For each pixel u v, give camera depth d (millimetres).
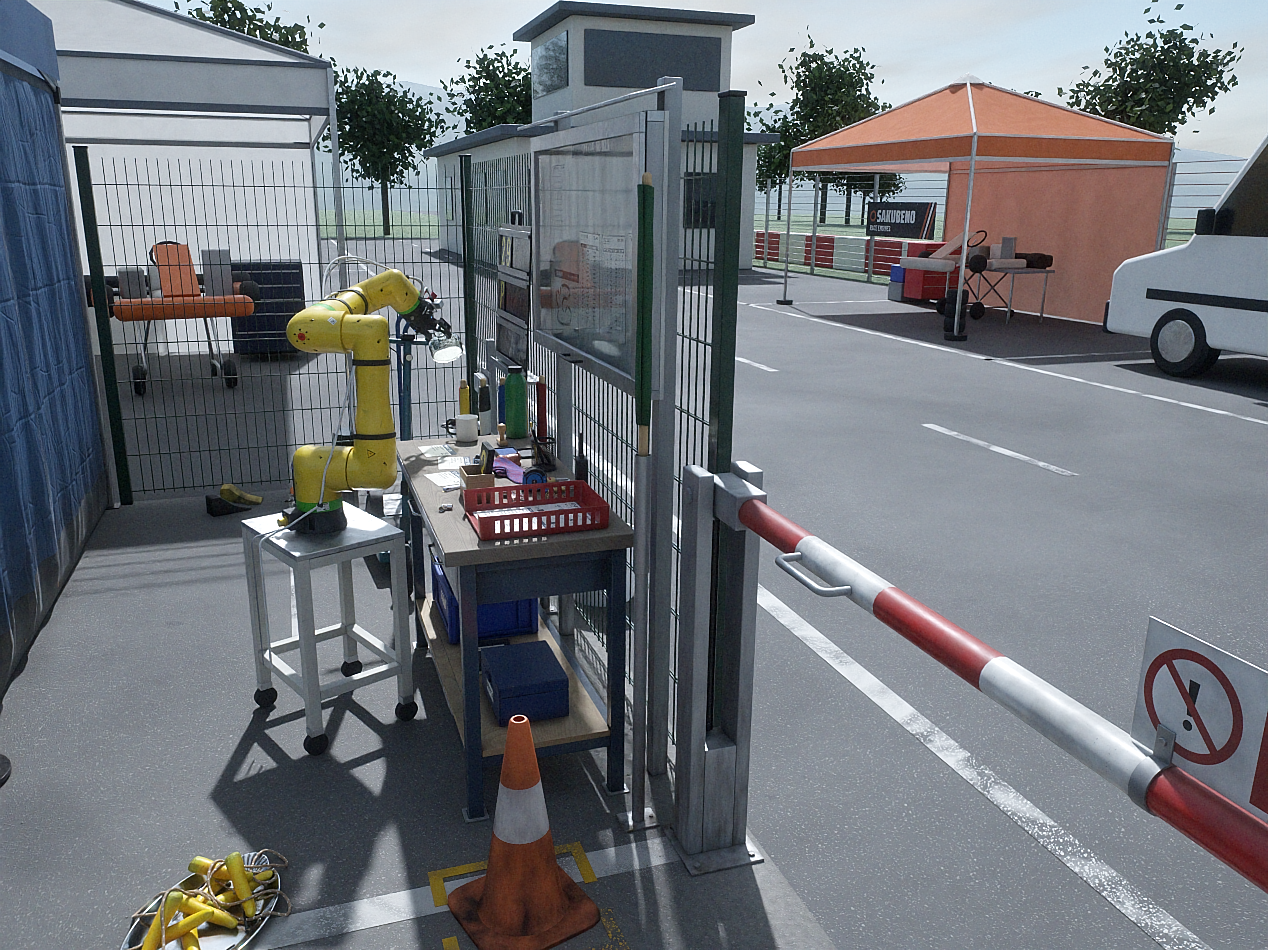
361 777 2824
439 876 2411
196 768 2861
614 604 2608
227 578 4291
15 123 3919
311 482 2902
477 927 2225
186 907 2222
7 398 3373
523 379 3498
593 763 2905
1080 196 13882
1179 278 9442
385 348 2850
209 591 4147
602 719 2761
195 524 4995
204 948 2170
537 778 2194
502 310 4246
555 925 2232
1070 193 14064
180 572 4354
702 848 2495
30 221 4007
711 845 2502
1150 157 12338
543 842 2212
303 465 2897
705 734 2410
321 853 2494
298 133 10222
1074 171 13958
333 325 2809
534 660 2846
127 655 3561
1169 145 12385
